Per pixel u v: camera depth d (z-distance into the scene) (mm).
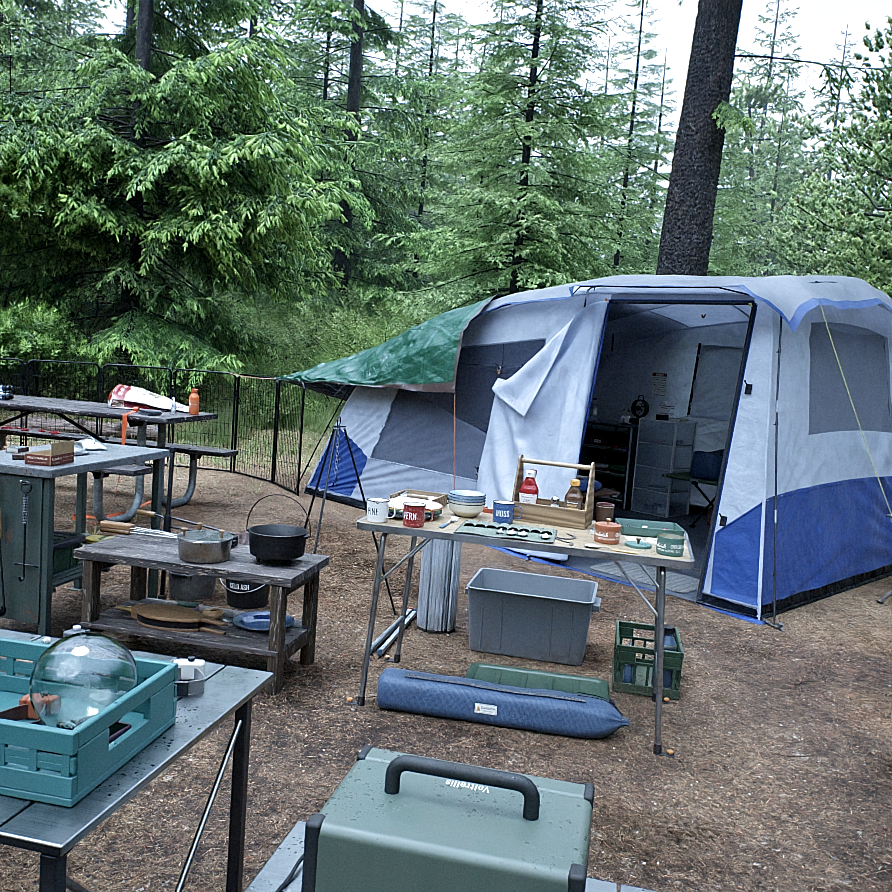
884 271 15377
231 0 12548
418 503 3236
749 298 5180
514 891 1083
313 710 3208
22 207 10560
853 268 15608
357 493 7422
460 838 1131
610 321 7920
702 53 10340
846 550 5785
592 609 3954
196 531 3520
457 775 1205
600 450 8864
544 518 3423
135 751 1284
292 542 3397
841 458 5769
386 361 7114
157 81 12688
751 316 5133
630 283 5536
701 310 7589
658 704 3039
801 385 5332
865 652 4406
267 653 3307
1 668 1448
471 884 1095
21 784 1143
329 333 14621
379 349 7304
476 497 3412
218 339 12538
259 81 10894
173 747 1321
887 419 6381
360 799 1210
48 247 11861
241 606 4359
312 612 3630
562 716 3118
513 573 4292
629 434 8210
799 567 5266
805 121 32551
